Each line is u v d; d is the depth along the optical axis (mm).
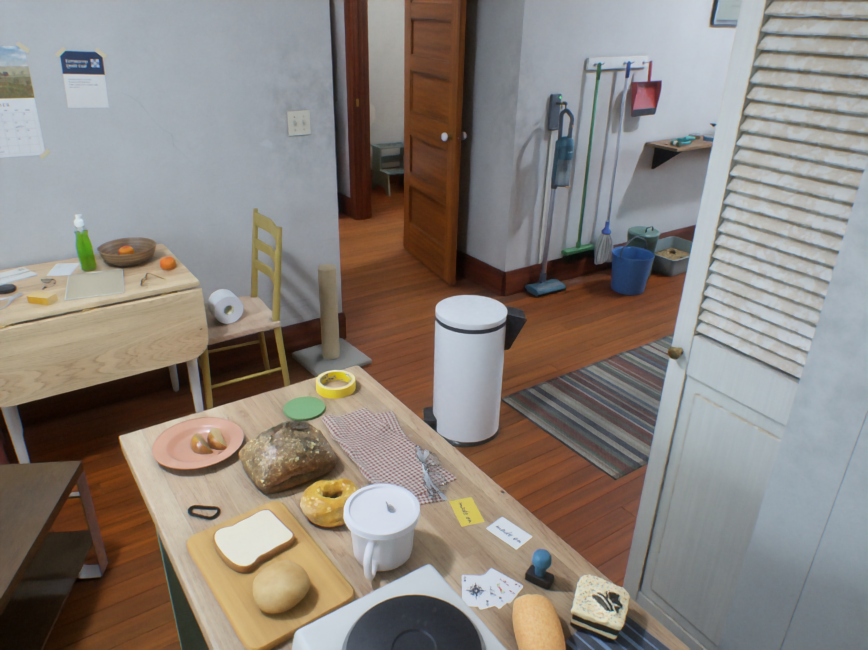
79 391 3066
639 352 3749
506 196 4189
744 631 1475
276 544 1106
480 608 1029
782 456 1298
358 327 3975
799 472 1276
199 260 3178
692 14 4479
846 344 1148
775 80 1336
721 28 4701
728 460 1632
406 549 1091
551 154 4224
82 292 2510
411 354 3683
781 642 1401
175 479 1291
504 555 1131
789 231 1382
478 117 4234
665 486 1837
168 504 1227
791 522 1316
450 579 1081
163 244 3026
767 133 1370
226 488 1271
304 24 3043
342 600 1022
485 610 1027
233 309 2950
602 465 2819
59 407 3042
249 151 3118
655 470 1844
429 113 4452
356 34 5267
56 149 2671
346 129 5714
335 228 3534
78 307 2420
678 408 1731
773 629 1410
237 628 972
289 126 3176
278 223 3338
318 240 3503
